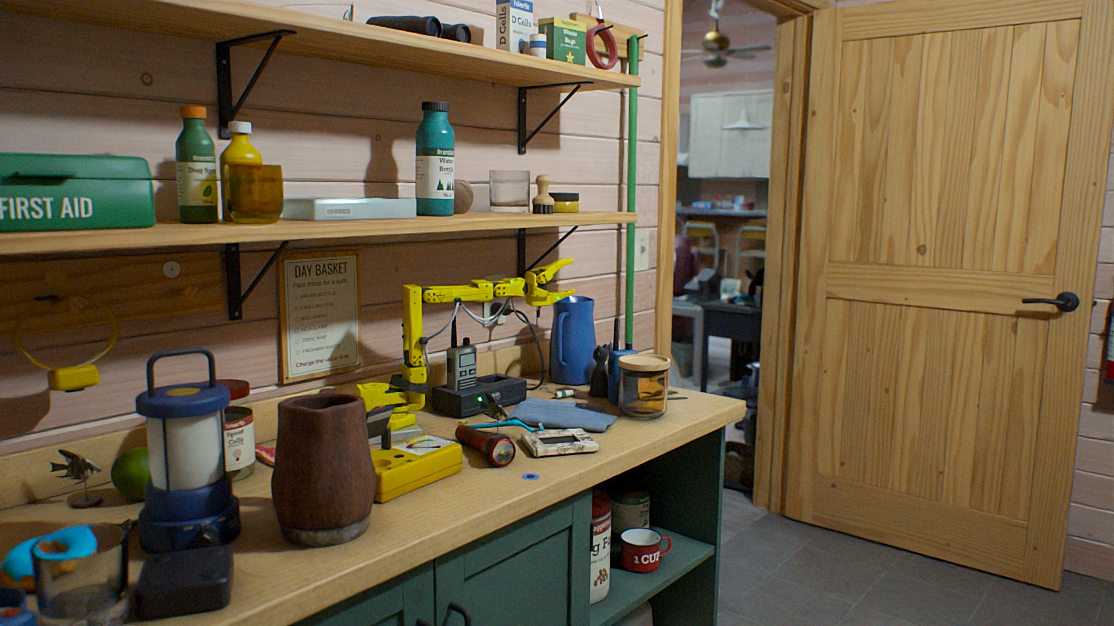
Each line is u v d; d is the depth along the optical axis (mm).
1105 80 2442
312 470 979
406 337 1477
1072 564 2825
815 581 2742
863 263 2946
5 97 1071
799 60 3042
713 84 10606
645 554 1632
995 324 2710
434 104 1471
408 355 1456
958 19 2668
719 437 1732
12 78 1075
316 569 947
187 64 1249
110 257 1173
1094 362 2718
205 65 1271
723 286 5913
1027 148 2596
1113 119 2460
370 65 1508
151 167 1224
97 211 980
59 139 1125
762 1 2793
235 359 1362
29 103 1093
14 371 1112
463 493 1183
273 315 1408
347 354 1524
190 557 899
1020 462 2710
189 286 1199
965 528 2831
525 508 1185
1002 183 2651
